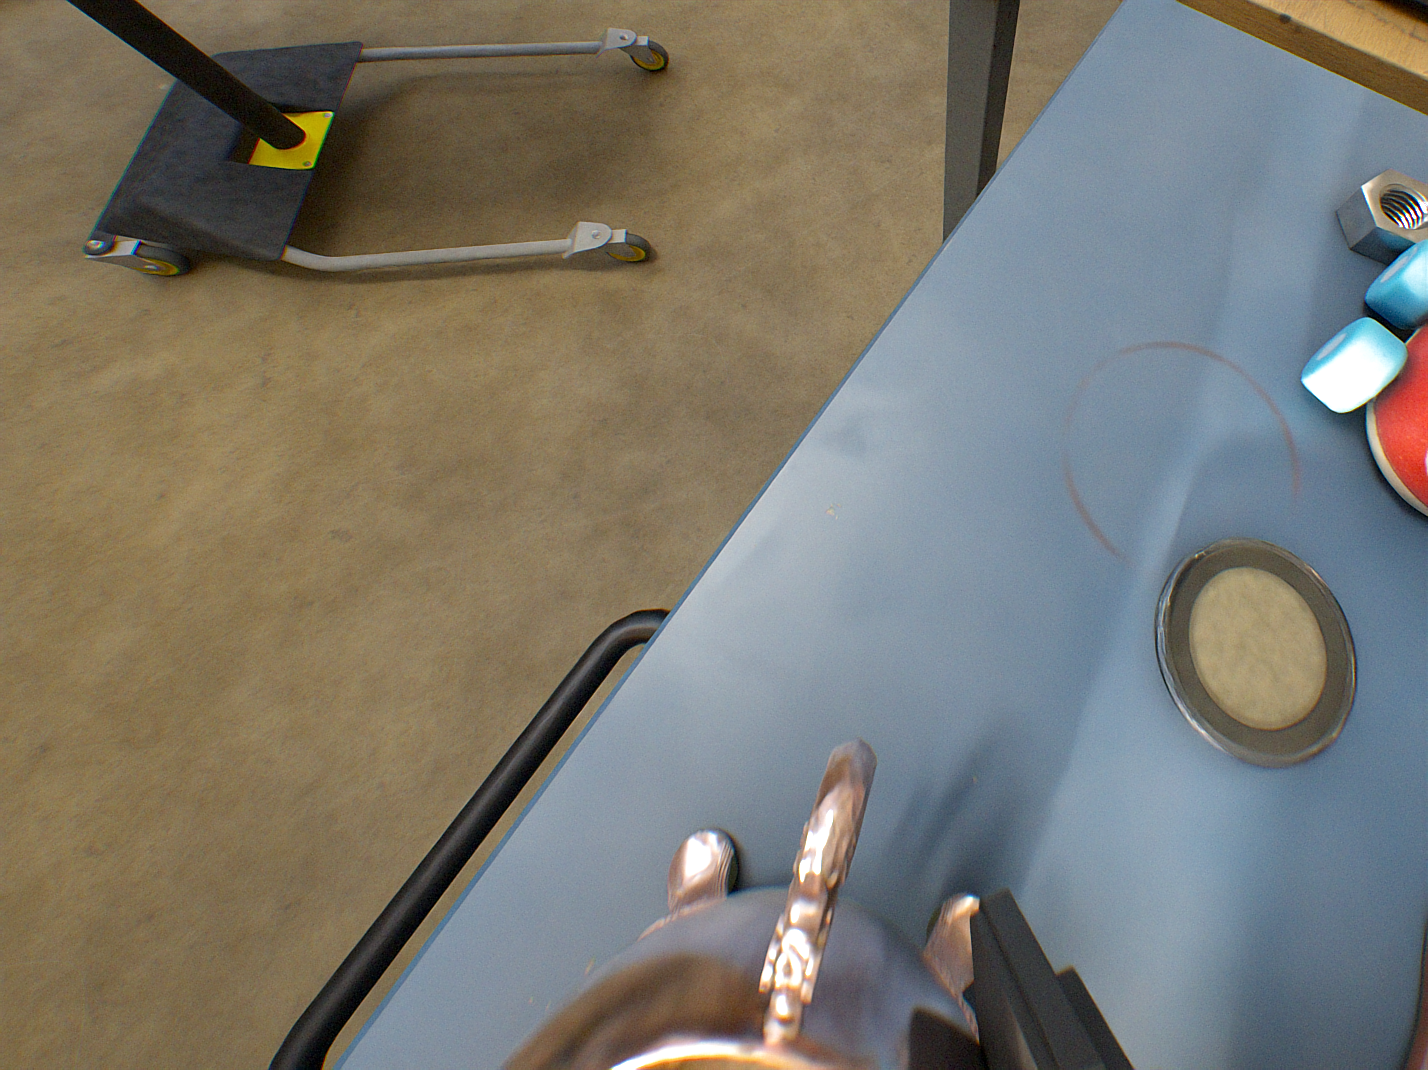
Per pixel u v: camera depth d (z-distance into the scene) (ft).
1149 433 0.652
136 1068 2.315
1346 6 1.168
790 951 0.249
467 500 3.270
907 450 0.618
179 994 2.406
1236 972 0.470
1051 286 0.718
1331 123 0.886
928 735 0.515
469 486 3.301
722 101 4.628
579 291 3.849
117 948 2.442
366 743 2.794
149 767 2.684
